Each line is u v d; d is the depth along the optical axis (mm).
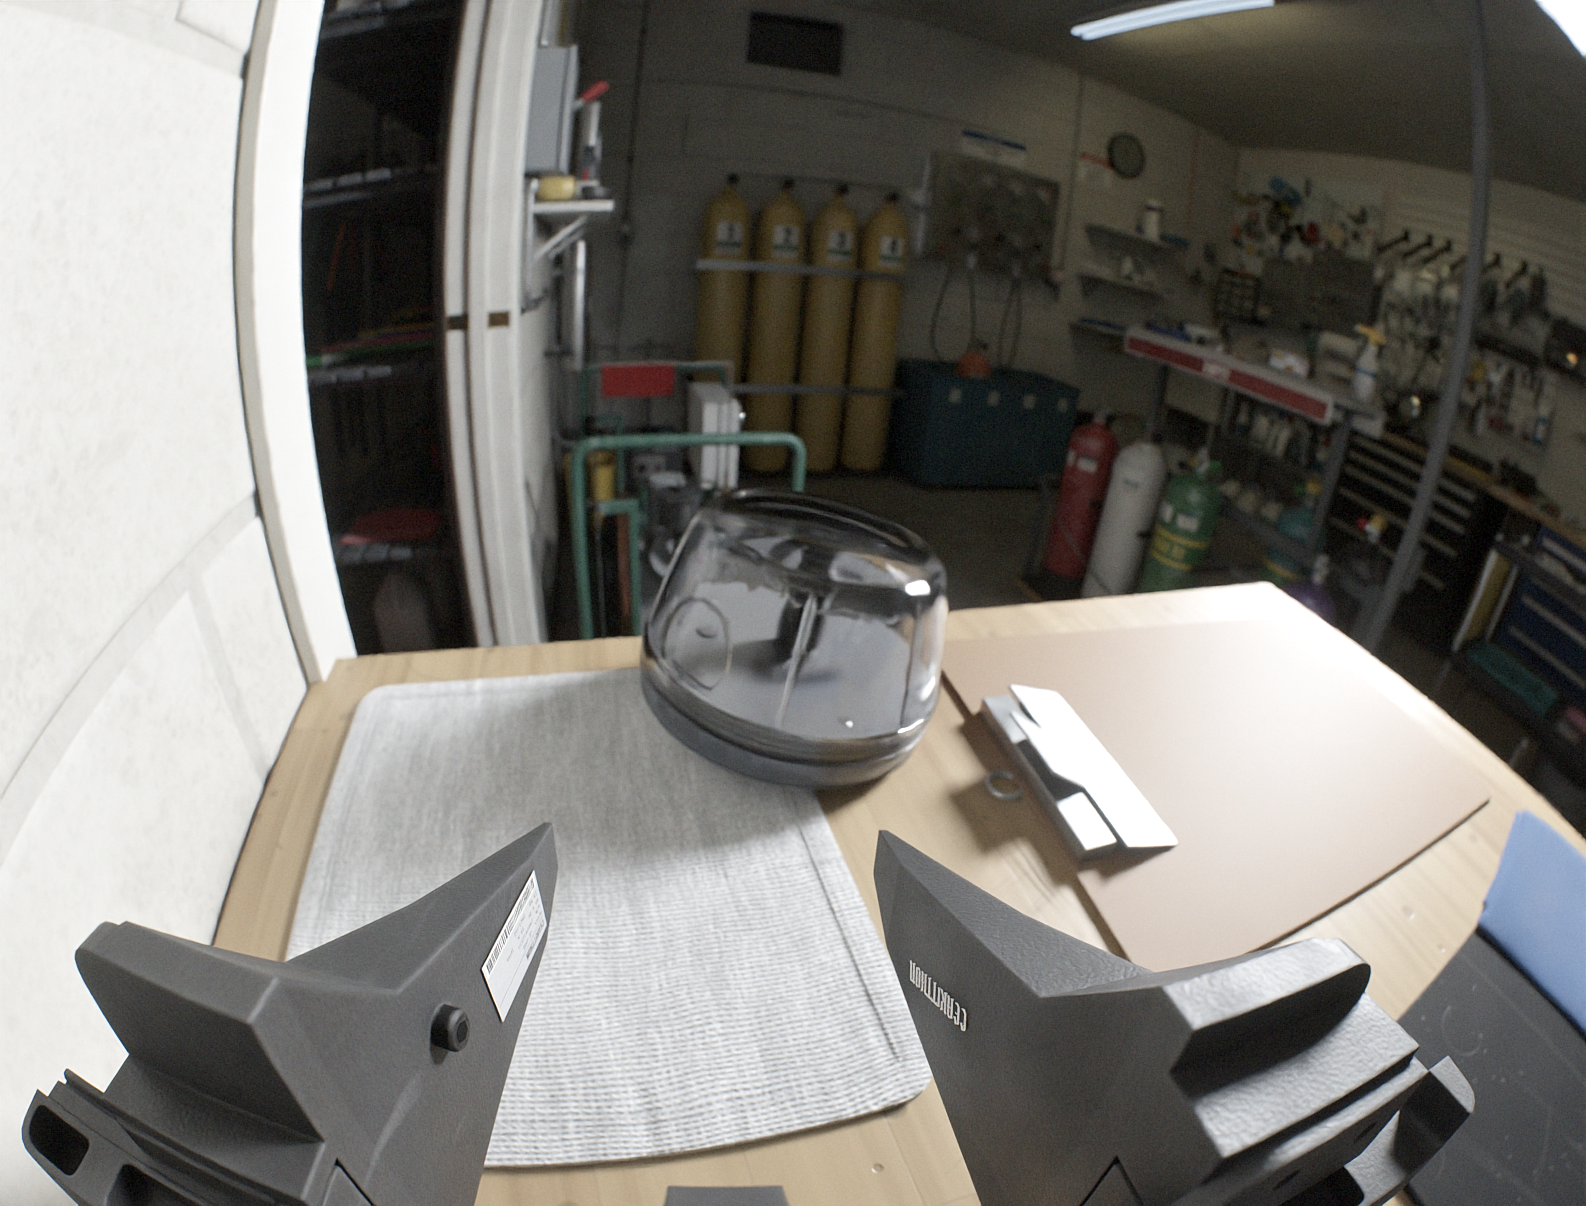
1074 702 333
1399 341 2751
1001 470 3607
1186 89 2763
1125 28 2078
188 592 179
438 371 1160
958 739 306
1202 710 333
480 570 1307
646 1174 129
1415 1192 89
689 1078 154
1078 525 2313
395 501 1550
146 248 122
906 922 102
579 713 292
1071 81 3053
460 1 797
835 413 3439
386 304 2683
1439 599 2339
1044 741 279
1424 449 2331
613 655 341
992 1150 70
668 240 3003
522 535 1312
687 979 184
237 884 174
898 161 3103
